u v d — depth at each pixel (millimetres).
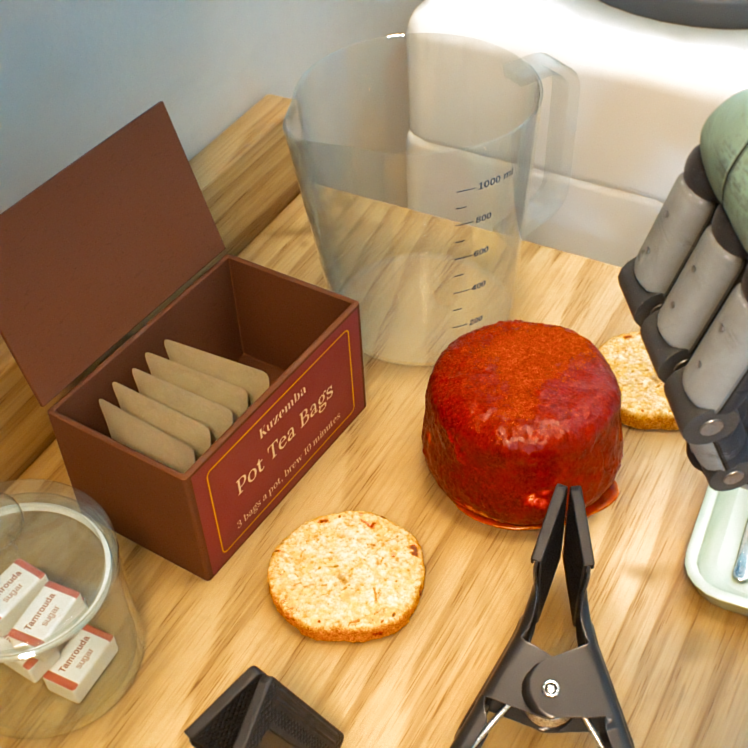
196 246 572
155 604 516
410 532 540
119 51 591
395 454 577
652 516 540
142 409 526
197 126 675
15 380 557
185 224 565
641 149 717
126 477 505
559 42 706
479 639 495
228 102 696
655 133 704
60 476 576
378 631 493
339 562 516
